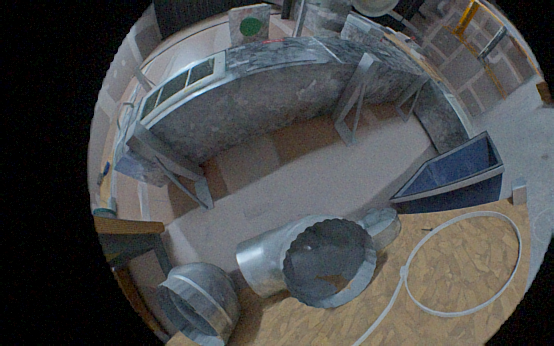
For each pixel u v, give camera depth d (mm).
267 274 185
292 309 152
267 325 109
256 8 380
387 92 587
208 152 328
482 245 69
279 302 180
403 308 80
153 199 235
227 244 320
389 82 495
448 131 623
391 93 617
